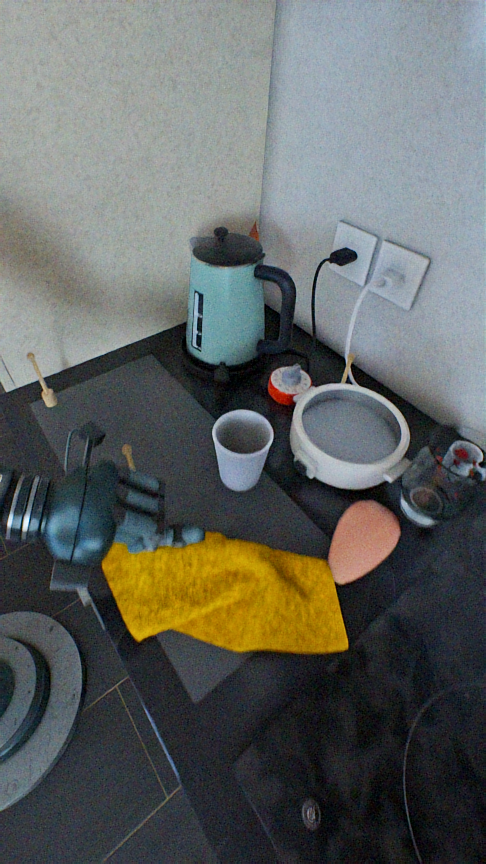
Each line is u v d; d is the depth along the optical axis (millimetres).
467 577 485
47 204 562
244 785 351
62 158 539
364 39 508
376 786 353
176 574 462
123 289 722
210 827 336
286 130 664
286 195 727
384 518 516
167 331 838
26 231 567
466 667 419
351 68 536
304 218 716
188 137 625
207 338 683
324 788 351
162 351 791
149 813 969
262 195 776
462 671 416
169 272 761
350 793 349
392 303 645
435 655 426
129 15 490
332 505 557
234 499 560
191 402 692
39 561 1400
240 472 522
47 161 531
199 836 944
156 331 832
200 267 611
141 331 807
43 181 542
